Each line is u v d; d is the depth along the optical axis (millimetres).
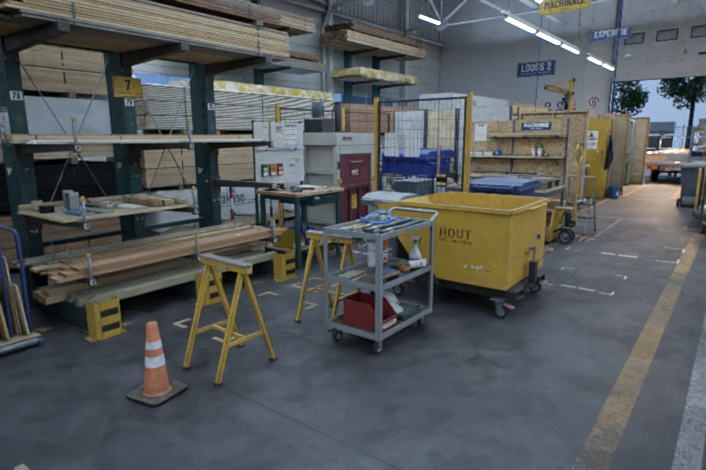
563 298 4854
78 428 2741
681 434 2666
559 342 3829
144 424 2770
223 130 8855
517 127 8006
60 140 4050
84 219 3921
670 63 18574
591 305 4655
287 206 9247
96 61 6278
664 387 3155
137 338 3943
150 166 7035
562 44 11121
